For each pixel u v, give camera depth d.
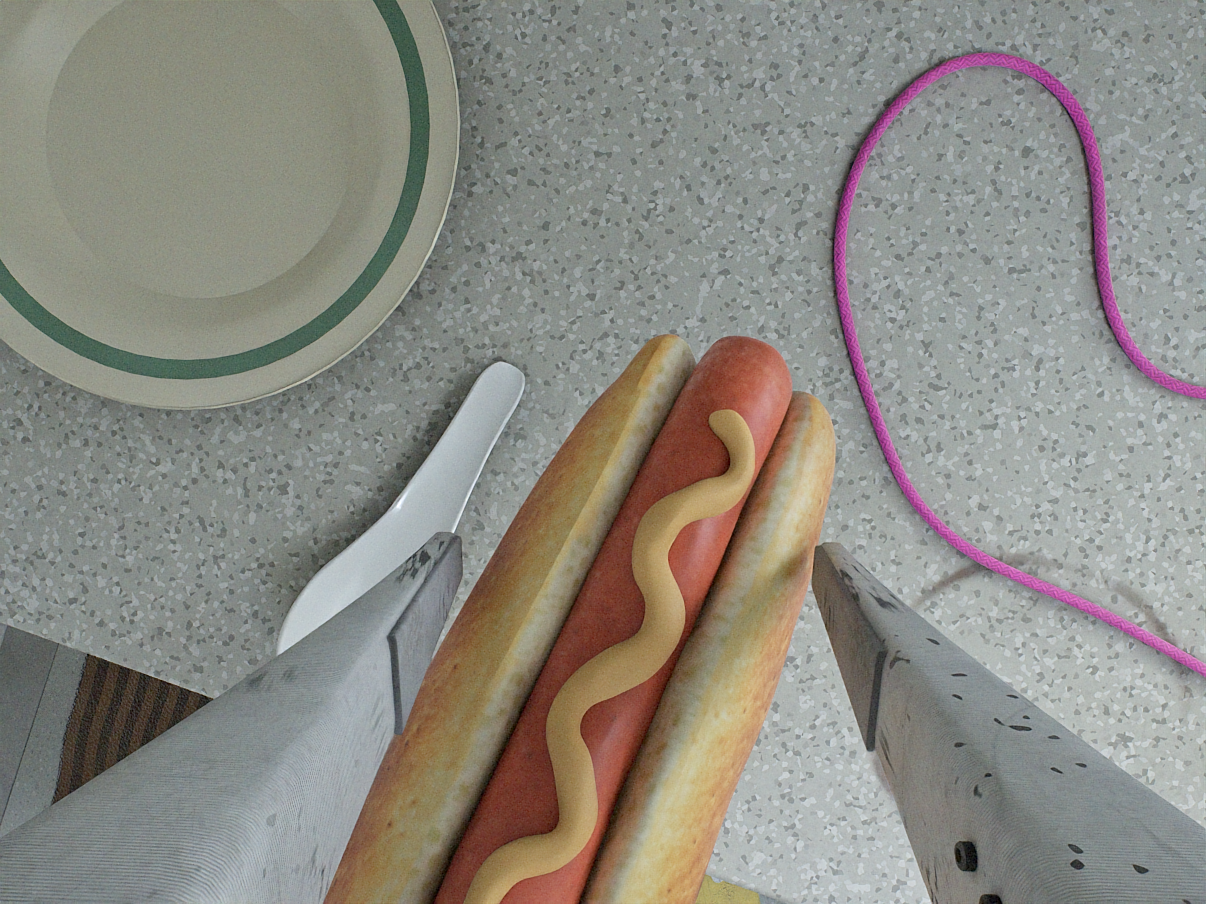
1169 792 0.329
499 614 0.146
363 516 0.336
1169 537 0.326
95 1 0.325
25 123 0.326
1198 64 0.320
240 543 0.338
